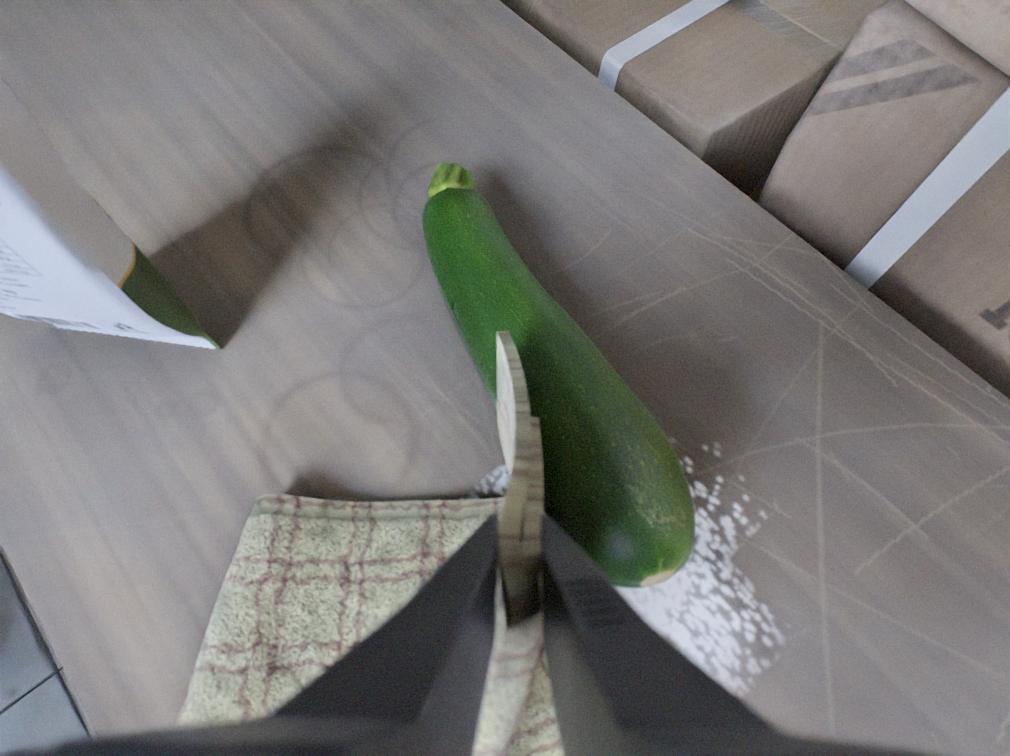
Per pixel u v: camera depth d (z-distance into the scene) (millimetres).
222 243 303
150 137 332
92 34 366
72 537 241
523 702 134
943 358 286
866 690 225
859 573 243
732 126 392
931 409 275
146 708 217
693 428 268
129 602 231
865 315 295
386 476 255
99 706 217
